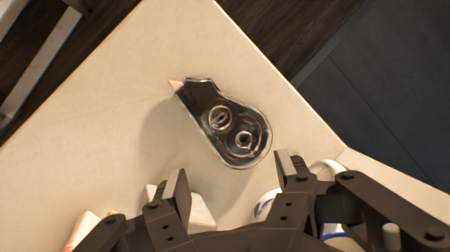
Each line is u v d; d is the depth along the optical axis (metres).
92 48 1.066
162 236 0.131
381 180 0.282
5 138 1.057
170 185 0.186
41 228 0.279
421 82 1.413
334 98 1.324
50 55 0.916
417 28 1.353
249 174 0.318
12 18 0.356
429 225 0.115
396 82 1.381
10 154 0.262
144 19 0.266
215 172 0.308
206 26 0.279
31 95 1.050
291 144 0.322
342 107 1.341
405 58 1.368
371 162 0.302
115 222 0.159
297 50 1.243
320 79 1.291
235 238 0.132
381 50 1.332
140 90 0.276
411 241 0.113
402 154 1.467
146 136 0.286
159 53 0.274
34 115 0.261
